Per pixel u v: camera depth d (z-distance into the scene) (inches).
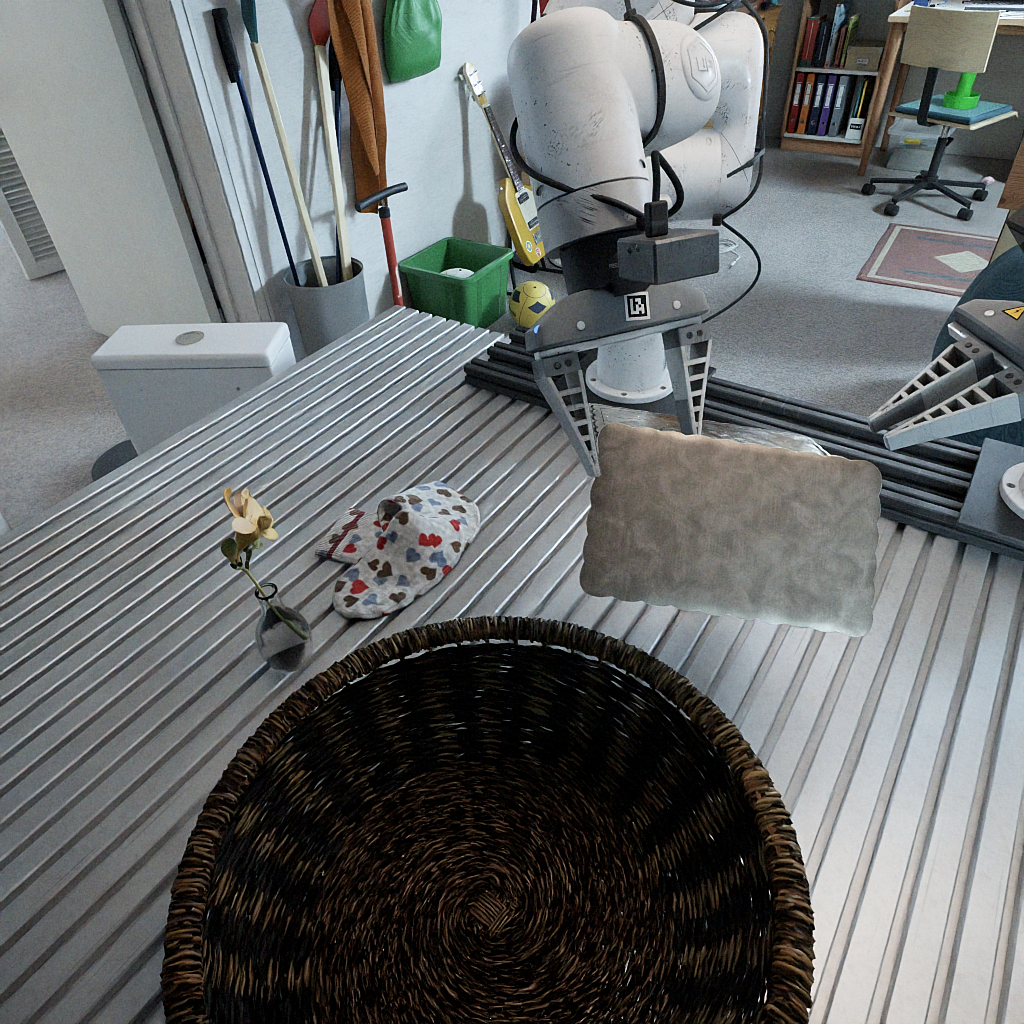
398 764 24.21
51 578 32.67
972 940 19.70
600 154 17.21
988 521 30.05
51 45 80.50
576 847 21.92
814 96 167.91
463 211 117.39
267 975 19.29
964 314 19.69
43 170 97.16
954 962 19.36
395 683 24.35
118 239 95.68
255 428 41.06
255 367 48.69
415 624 29.30
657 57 17.75
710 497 19.47
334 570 31.78
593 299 18.25
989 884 20.75
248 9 74.19
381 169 96.13
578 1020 18.62
